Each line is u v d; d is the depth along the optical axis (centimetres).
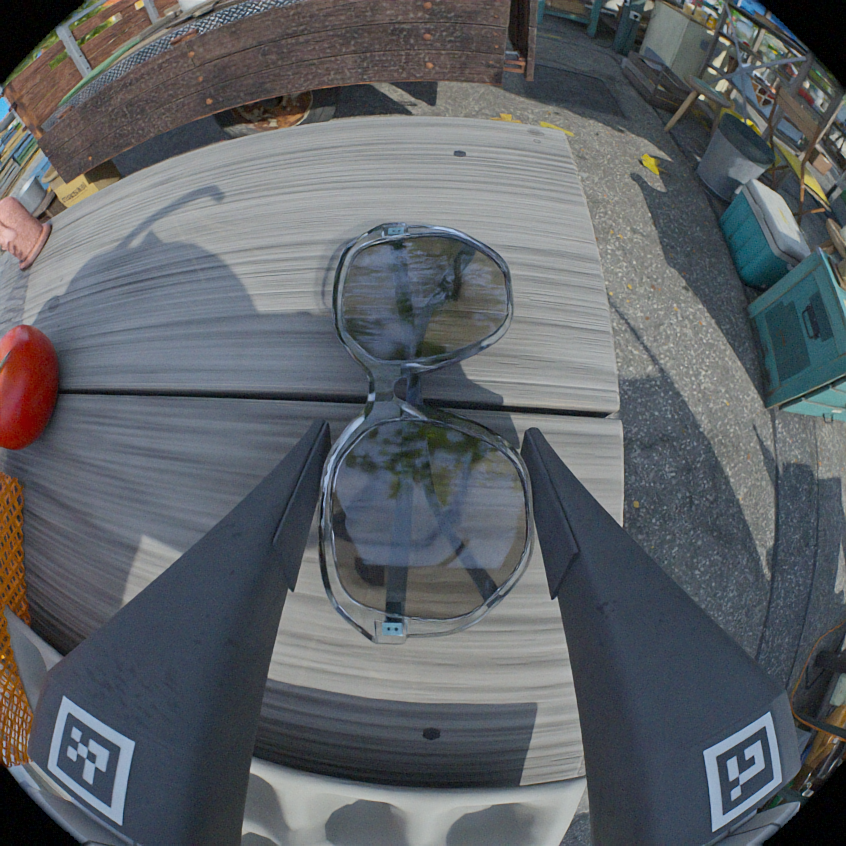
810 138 46.9
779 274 92.2
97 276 15.6
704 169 112.6
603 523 7.8
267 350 13.8
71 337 14.8
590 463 12.6
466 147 16.1
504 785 9.8
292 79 76.5
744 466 93.7
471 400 13.3
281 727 10.7
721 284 108.3
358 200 15.4
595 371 13.3
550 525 8.8
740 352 102.2
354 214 15.2
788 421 95.9
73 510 12.6
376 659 11.3
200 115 82.4
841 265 51.0
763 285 102.7
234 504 12.6
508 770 10.0
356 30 60.9
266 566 6.8
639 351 102.8
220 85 72.3
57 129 55.3
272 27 54.8
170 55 52.2
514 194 15.2
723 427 96.8
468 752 10.3
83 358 14.4
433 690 11.0
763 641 78.7
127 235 16.1
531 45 66.0
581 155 122.7
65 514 12.6
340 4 50.6
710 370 101.0
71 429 13.5
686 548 89.7
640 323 104.8
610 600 5.9
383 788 8.0
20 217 13.2
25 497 12.8
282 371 13.6
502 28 58.2
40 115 45.0
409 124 16.7
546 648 11.2
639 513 92.8
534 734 10.4
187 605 5.3
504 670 11.1
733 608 83.6
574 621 6.8
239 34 54.1
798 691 67.6
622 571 6.5
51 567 12.0
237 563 6.4
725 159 95.5
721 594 85.3
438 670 11.2
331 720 10.8
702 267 109.9
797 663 72.4
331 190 15.6
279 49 63.9
